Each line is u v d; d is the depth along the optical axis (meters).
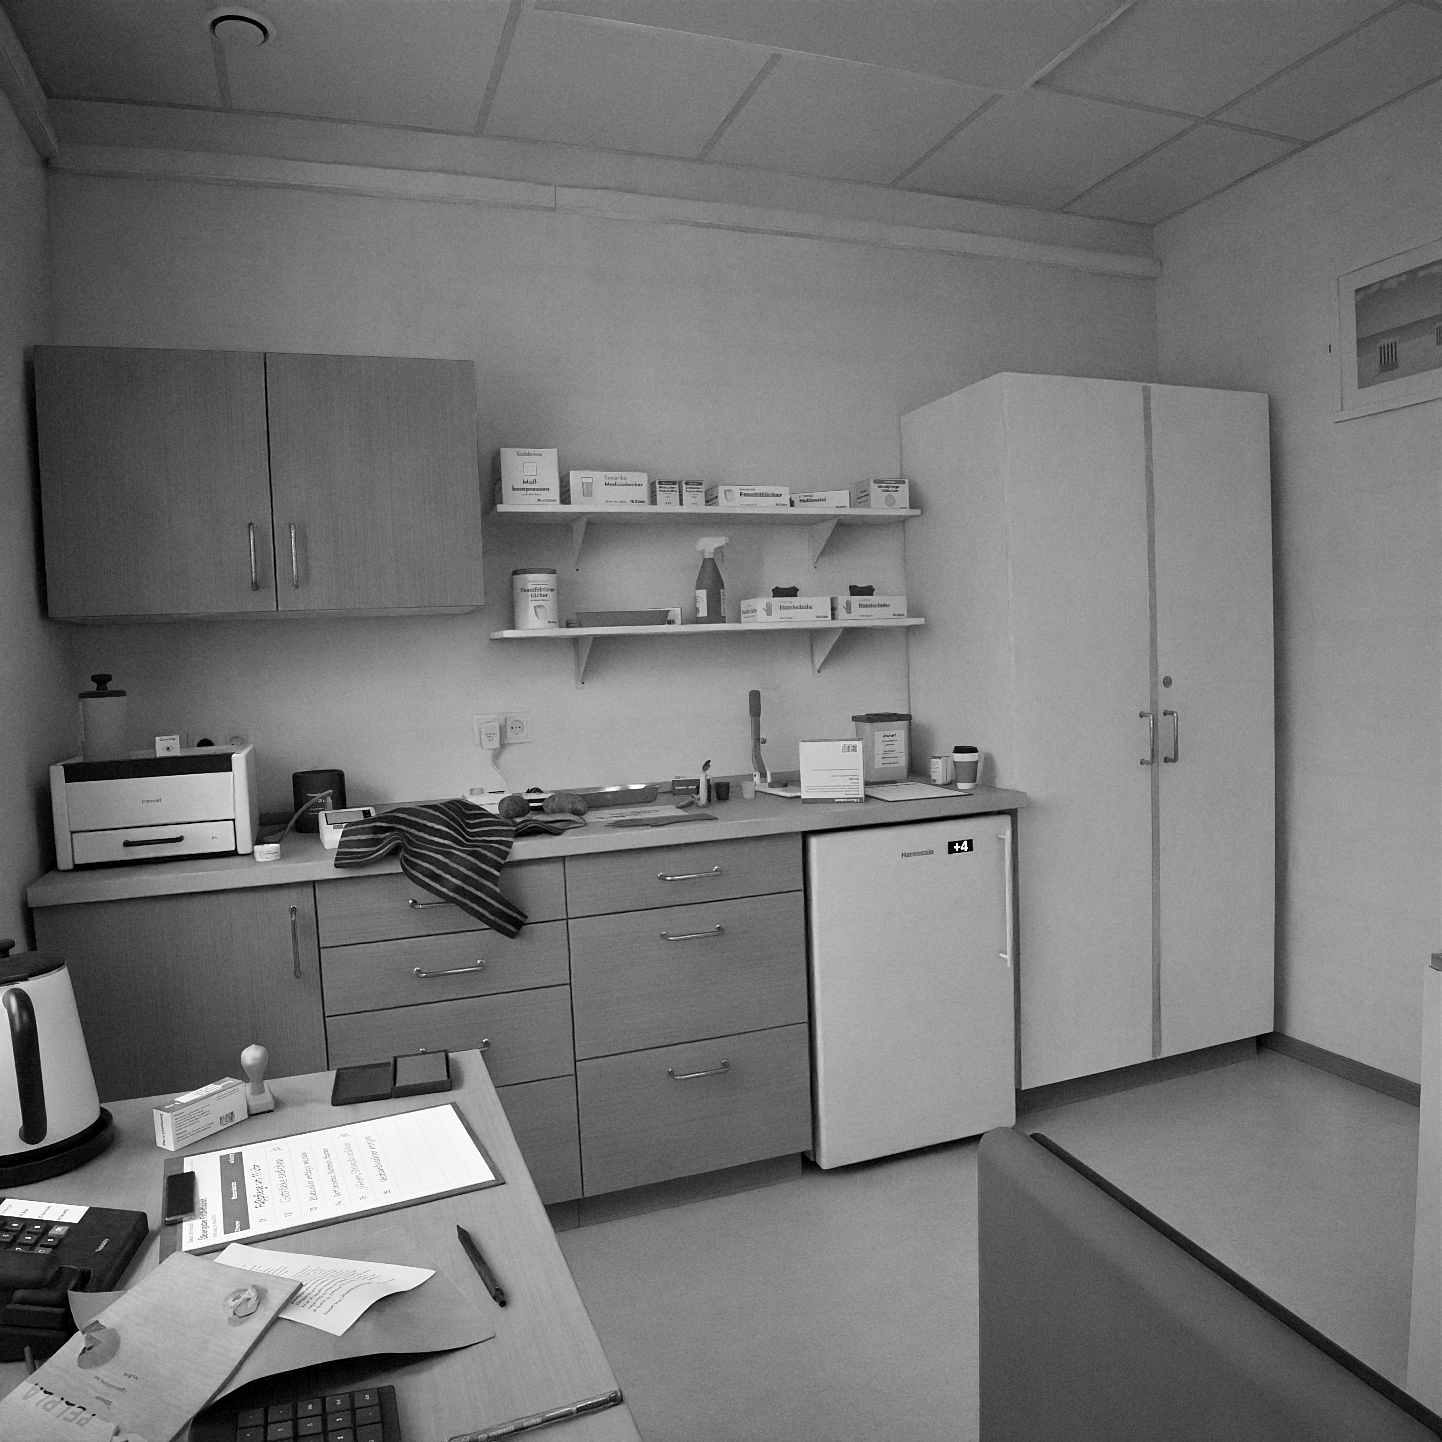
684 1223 2.354
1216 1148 2.573
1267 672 2.981
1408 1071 2.754
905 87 2.521
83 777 2.014
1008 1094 2.661
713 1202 2.443
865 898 2.493
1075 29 2.216
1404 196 2.605
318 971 2.076
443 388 2.373
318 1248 0.944
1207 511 2.879
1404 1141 2.536
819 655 3.048
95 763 2.022
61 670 2.311
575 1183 2.277
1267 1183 2.386
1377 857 2.819
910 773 3.112
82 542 2.135
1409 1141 2.534
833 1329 1.948
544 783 2.818
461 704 2.734
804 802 2.572
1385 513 2.734
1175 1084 2.969
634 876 2.293
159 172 2.397
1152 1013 2.890
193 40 2.170
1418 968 2.717
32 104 2.062
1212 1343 0.564
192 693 2.511
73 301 2.381
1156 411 2.804
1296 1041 3.083
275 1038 2.053
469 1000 2.182
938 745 3.036
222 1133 1.194
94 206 2.385
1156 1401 0.610
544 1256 0.924
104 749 2.111
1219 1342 0.560
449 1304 0.848
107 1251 0.901
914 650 3.129
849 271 3.059
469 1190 1.043
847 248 3.054
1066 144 2.838
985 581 2.771
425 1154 1.122
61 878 1.948
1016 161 2.937
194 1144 1.166
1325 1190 2.335
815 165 2.930
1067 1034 2.791
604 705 2.865
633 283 2.840
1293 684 3.048
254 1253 0.936
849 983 2.488
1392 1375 1.712
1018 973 2.736
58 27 2.079
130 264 2.418
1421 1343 1.546
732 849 2.369
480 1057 1.414
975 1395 1.746
